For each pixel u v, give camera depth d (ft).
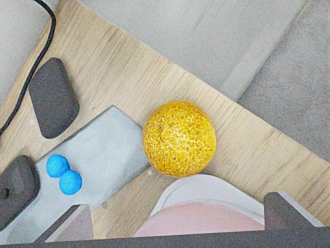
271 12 3.063
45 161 1.325
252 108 3.653
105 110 1.209
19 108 1.472
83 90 1.288
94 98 1.252
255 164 0.908
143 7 1.857
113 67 1.228
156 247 0.232
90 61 1.294
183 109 0.945
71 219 0.398
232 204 0.886
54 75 1.312
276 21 3.259
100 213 1.151
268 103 3.573
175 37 2.230
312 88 3.371
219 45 2.722
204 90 1.023
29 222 1.313
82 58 1.319
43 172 1.319
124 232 1.088
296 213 0.358
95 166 1.185
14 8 1.344
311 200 0.824
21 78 1.499
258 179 0.897
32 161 1.372
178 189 0.992
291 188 0.852
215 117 0.990
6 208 1.328
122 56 1.214
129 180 1.107
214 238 0.237
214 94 1.003
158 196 1.045
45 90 1.324
